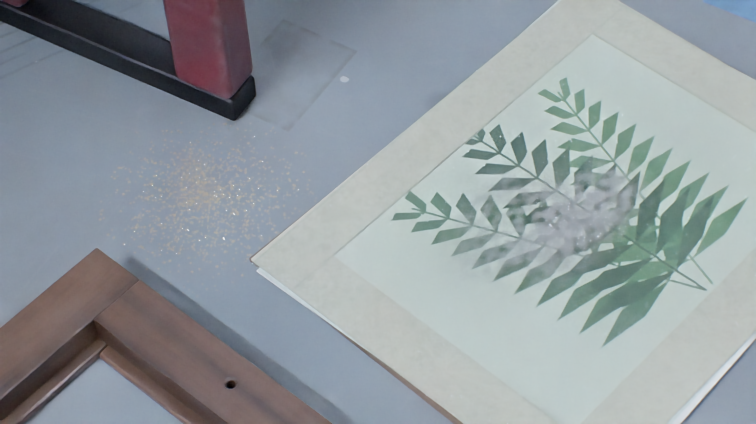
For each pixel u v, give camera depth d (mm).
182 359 777
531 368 786
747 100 882
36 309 797
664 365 783
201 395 764
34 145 887
